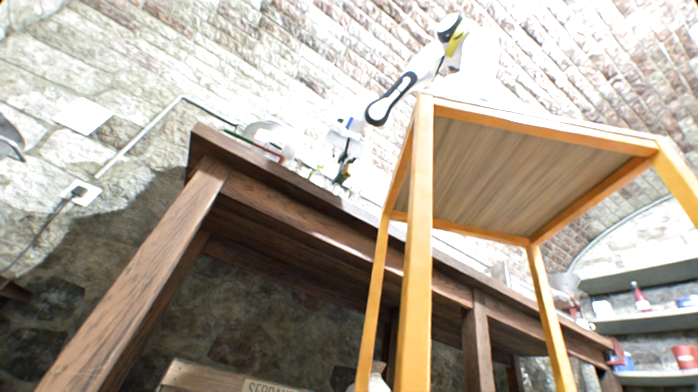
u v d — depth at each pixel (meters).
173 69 1.483
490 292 1.087
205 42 1.550
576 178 0.550
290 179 0.758
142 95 1.332
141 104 1.307
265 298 1.224
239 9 1.547
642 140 0.454
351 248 0.840
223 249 1.126
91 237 0.992
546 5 1.548
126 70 1.347
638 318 1.945
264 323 1.171
